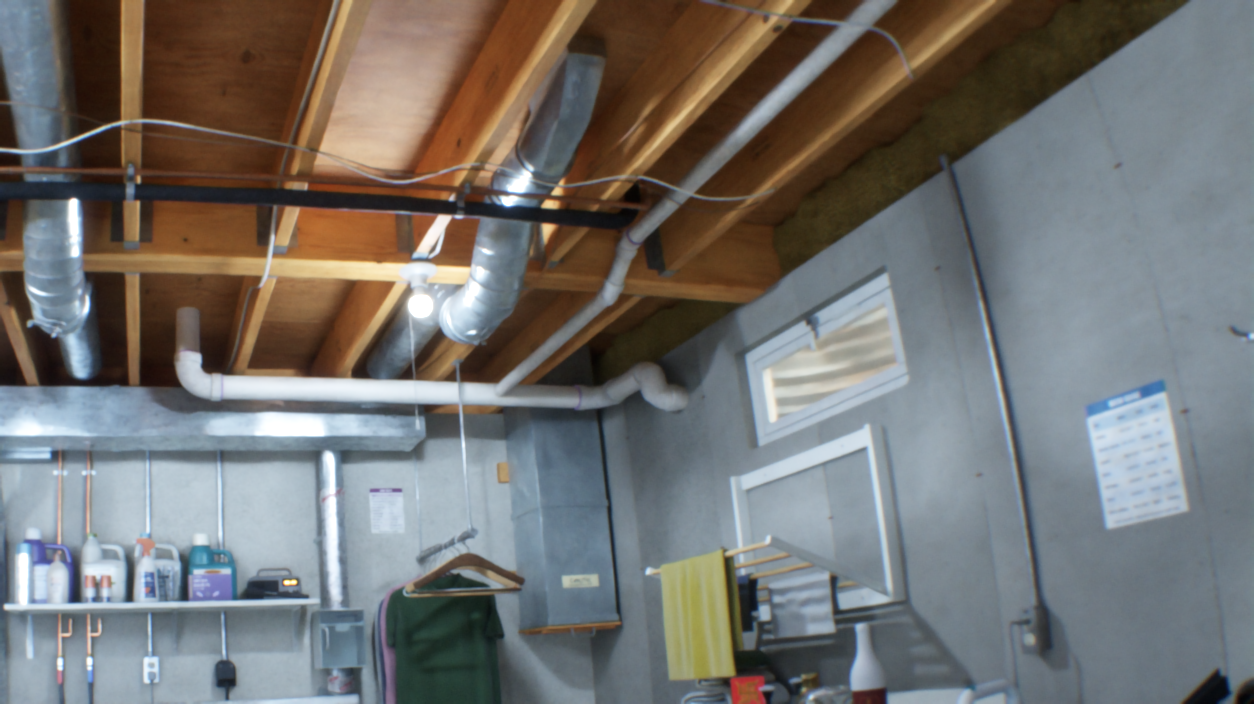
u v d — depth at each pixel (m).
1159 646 1.631
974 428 2.177
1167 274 1.609
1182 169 1.547
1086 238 1.811
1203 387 1.538
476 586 3.898
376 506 4.253
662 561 3.729
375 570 4.189
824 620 2.467
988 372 2.127
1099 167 1.756
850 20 1.728
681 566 2.806
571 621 3.956
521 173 2.356
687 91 2.014
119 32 1.991
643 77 2.203
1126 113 1.666
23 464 3.935
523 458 4.217
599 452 4.170
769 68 2.217
